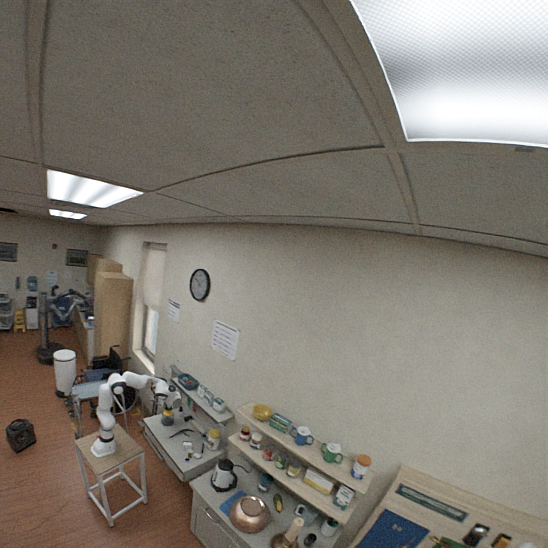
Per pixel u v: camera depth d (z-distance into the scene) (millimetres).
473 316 836
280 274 1607
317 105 342
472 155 318
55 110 379
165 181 980
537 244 528
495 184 367
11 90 269
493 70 139
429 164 414
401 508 836
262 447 1540
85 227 5427
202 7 170
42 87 287
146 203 1581
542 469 494
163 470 2246
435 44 148
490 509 573
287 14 172
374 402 1137
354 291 1256
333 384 1312
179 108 408
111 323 3388
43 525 1105
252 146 555
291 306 1539
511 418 658
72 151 643
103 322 3286
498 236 628
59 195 1471
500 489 608
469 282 854
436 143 324
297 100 340
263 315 1698
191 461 1692
